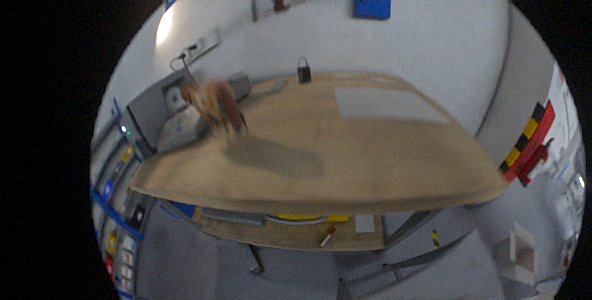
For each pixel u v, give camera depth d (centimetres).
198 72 45.2
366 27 42.3
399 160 18.0
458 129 25.1
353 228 76.8
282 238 72.8
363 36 46.6
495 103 54.9
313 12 35.3
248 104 35.8
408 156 18.5
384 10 30.0
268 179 16.3
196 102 15.6
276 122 25.5
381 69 60.9
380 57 55.4
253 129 24.5
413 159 18.1
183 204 77.1
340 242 71.9
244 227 75.6
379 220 79.2
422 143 20.5
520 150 40.1
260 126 25.0
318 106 29.3
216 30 27.9
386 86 42.2
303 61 57.5
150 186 15.5
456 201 15.7
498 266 52.1
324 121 24.6
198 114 22.5
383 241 71.1
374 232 74.8
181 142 22.9
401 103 31.3
